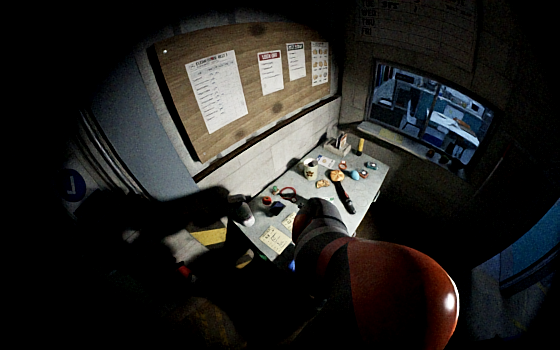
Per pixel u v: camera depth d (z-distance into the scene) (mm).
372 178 1052
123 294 631
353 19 797
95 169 343
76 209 275
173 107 516
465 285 805
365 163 1166
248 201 1050
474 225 795
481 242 740
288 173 1171
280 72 729
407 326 56
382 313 75
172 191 607
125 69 279
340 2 785
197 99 516
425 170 1078
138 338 650
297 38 678
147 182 502
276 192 1038
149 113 411
